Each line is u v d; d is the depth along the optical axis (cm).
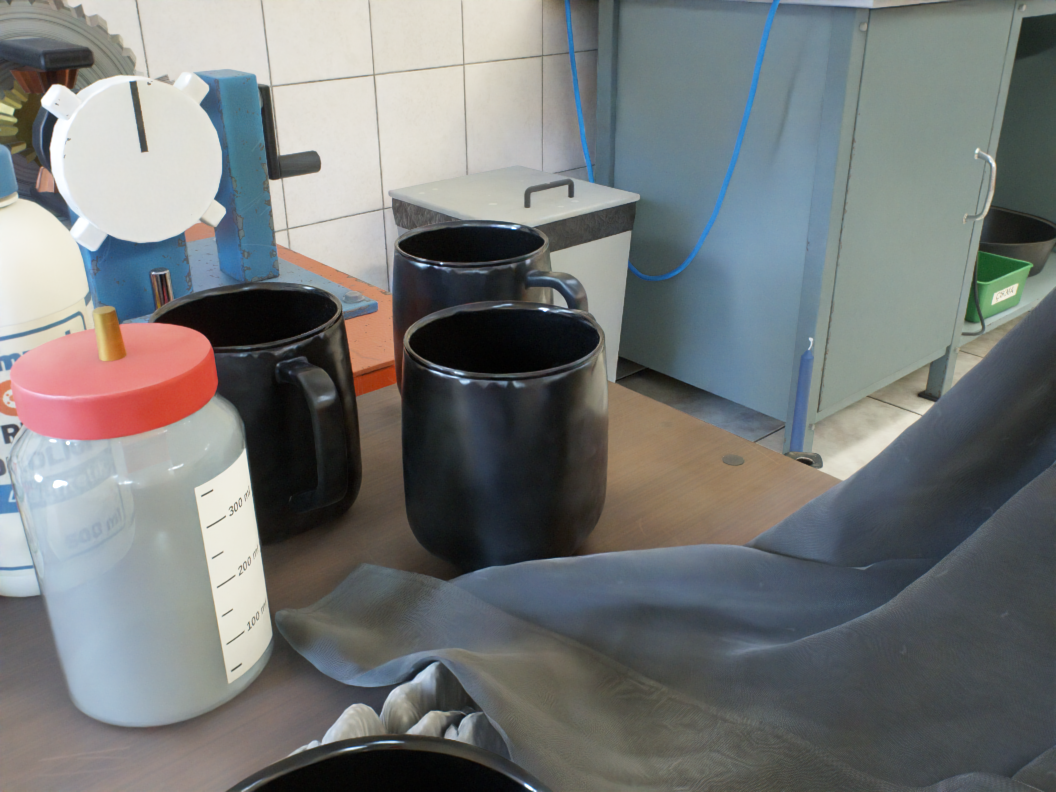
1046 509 29.3
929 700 31.6
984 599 30.5
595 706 34.5
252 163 72.1
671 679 36.2
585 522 42.0
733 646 37.7
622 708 34.7
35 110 60.4
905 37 161.6
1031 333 30.7
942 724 31.1
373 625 38.8
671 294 197.6
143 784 32.1
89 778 32.4
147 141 54.4
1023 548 29.7
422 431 39.3
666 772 31.5
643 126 190.5
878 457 34.4
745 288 183.1
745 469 50.4
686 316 196.2
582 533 42.1
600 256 170.5
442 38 181.0
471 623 38.8
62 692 36.0
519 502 38.5
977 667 30.7
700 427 54.7
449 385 37.4
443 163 190.0
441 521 40.8
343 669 35.2
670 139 186.4
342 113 172.3
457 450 38.5
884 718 32.5
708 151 180.5
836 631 33.9
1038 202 272.2
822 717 33.7
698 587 37.4
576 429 38.8
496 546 39.7
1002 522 30.2
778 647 35.8
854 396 191.7
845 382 185.3
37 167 68.0
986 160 189.8
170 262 61.1
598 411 40.1
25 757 33.2
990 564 30.3
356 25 168.8
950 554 31.5
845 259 171.2
